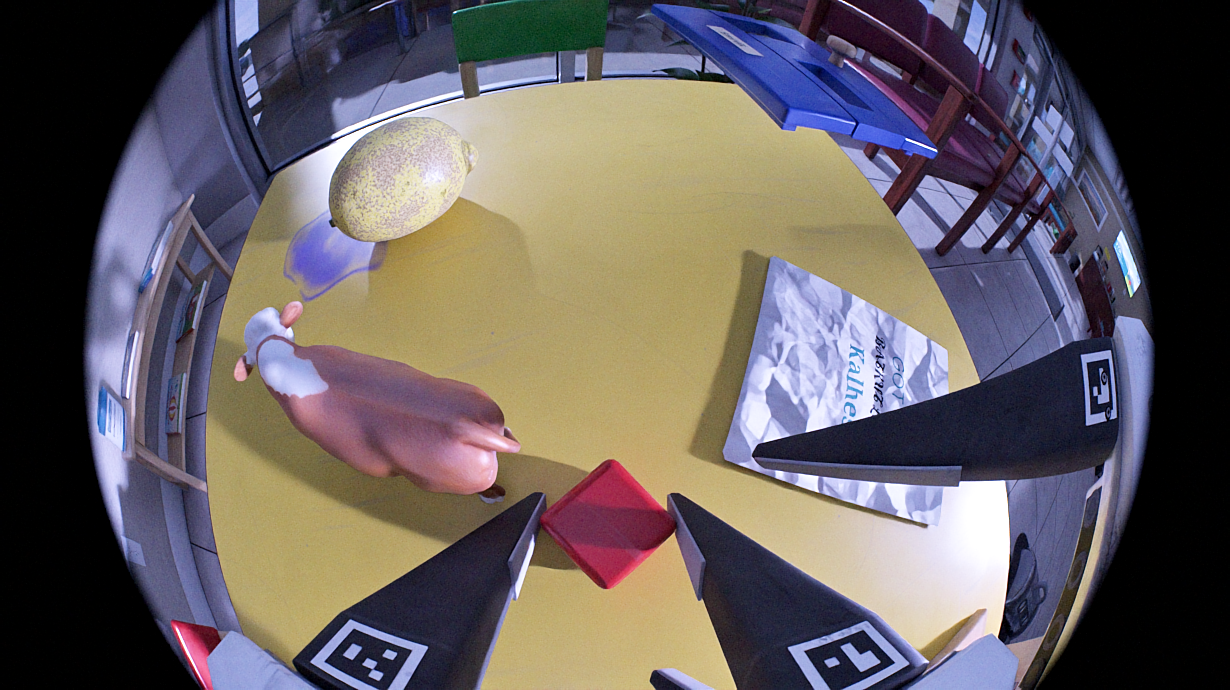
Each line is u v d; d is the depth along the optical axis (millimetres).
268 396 157
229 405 149
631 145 261
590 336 191
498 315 192
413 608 56
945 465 59
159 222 309
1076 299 1575
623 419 174
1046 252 1577
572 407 175
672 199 237
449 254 206
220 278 749
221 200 656
